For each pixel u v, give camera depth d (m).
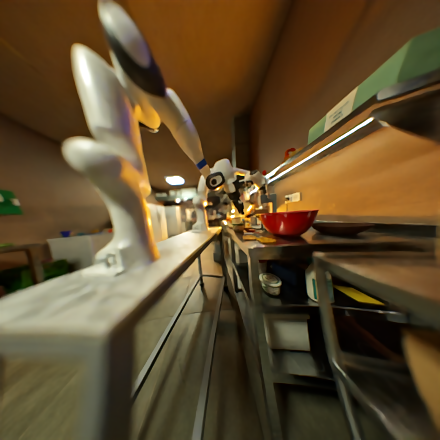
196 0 1.055
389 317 0.536
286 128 1.078
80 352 0.185
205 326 0.926
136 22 1.120
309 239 0.508
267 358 0.508
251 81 1.479
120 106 0.334
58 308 0.230
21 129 2.057
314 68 0.875
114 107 0.324
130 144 0.350
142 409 0.653
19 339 0.215
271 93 1.312
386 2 0.639
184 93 1.503
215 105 1.658
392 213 0.555
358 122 0.540
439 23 0.526
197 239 0.684
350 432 0.401
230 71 1.372
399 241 0.453
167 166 3.200
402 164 0.535
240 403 0.621
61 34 1.221
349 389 0.361
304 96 0.923
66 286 0.304
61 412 0.729
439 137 0.470
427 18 0.547
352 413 0.384
